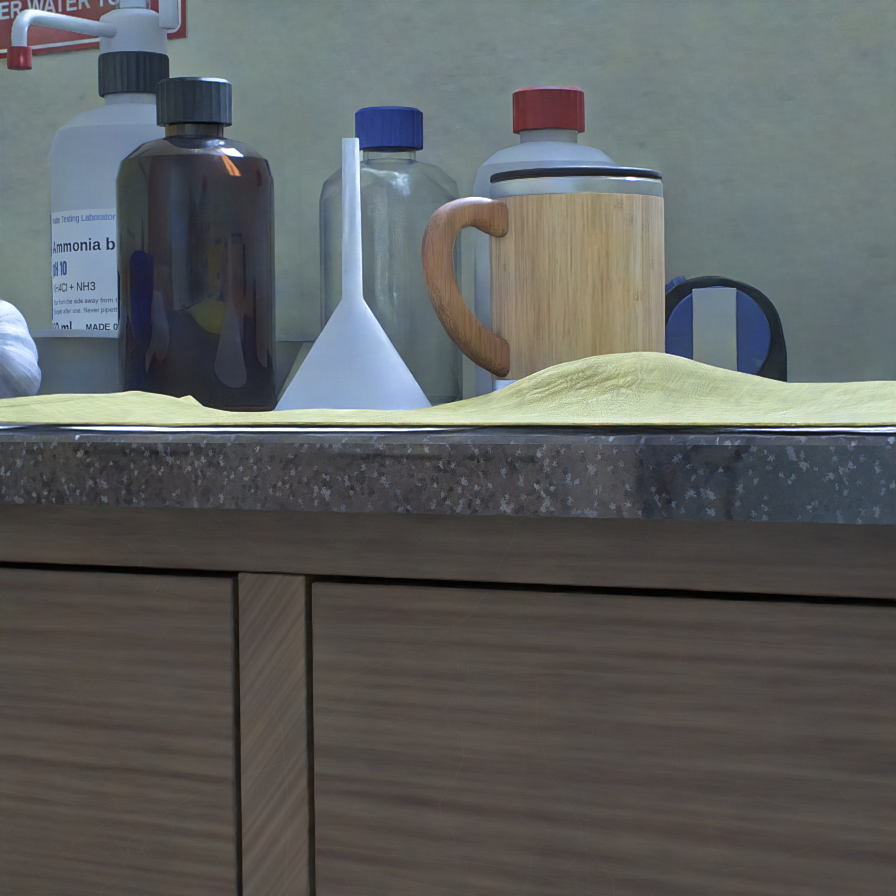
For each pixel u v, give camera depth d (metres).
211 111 1.153
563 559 0.609
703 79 1.323
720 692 0.585
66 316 1.351
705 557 0.587
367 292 1.454
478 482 0.587
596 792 0.606
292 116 1.482
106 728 0.697
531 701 0.616
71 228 1.345
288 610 0.659
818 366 1.290
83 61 1.576
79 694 0.702
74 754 0.704
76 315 1.344
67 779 0.706
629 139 1.350
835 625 0.568
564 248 1.022
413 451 0.598
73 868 0.706
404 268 1.438
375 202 1.449
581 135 1.368
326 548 0.651
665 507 0.559
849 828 0.568
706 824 0.589
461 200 1.028
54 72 1.590
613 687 0.602
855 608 0.565
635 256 1.030
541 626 0.613
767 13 1.301
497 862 0.623
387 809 0.642
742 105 1.311
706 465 0.552
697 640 0.589
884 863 0.563
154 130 1.338
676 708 0.592
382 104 1.444
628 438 0.565
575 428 0.623
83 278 1.341
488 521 0.621
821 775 0.571
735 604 0.583
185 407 0.847
